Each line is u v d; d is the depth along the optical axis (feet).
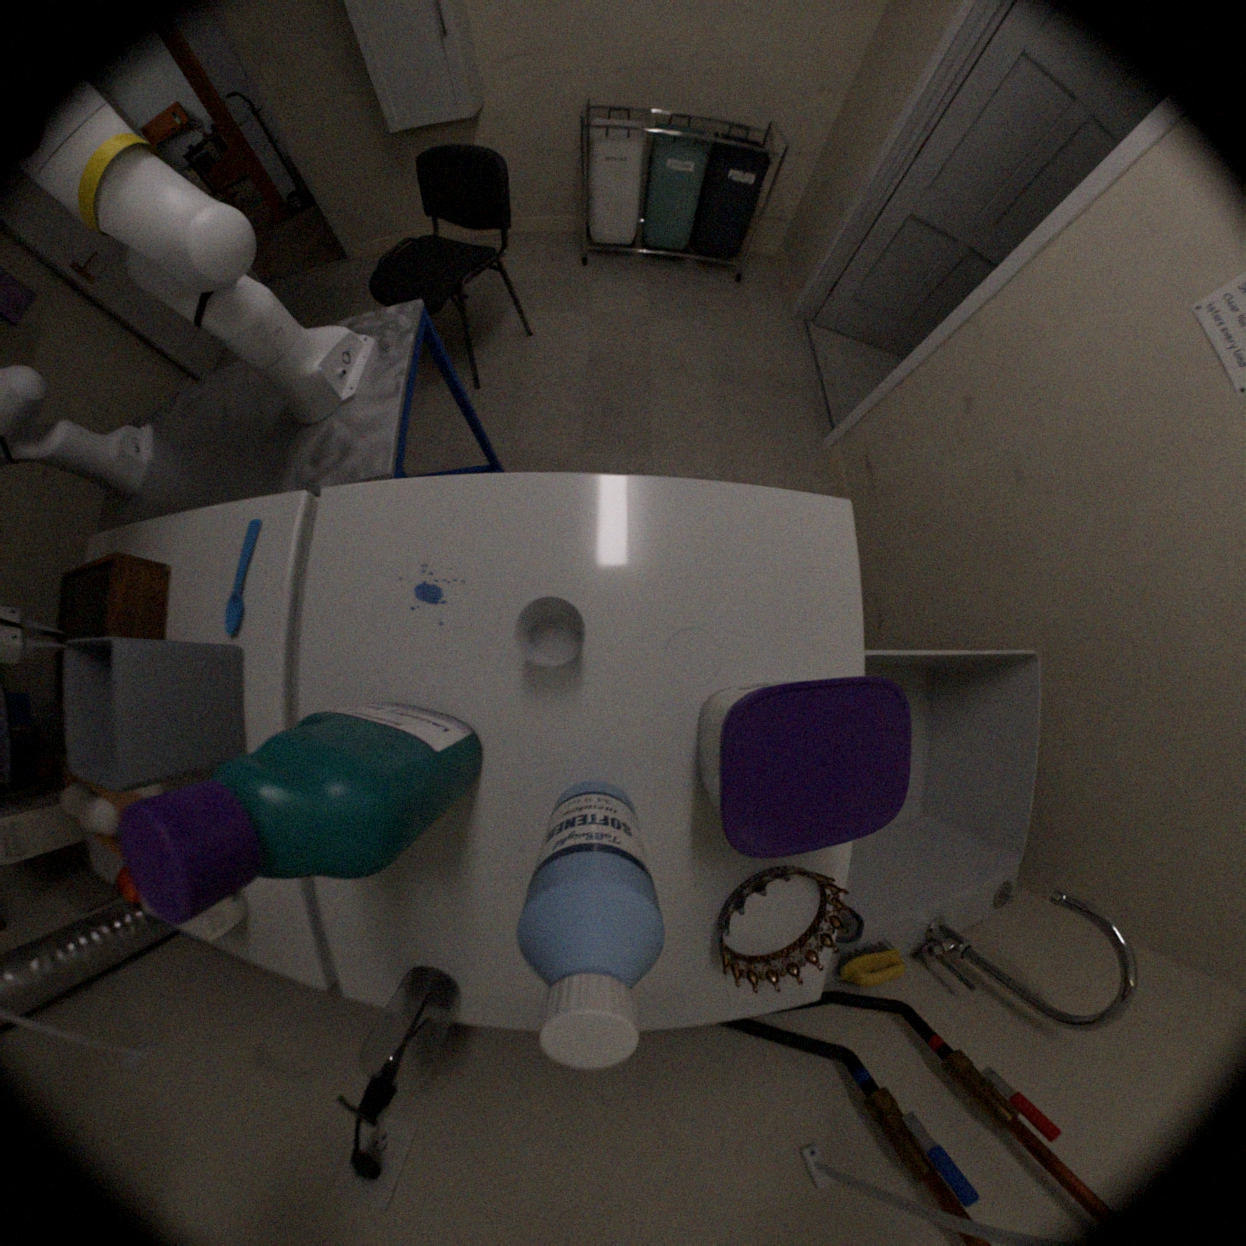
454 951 1.010
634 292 4.858
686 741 1.129
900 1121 0.495
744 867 1.103
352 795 0.499
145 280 0.467
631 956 0.461
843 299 4.324
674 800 1.110
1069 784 1.488
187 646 0.792
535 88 2.260
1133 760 1.057
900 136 1.636
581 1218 0.391
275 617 1.071
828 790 0.802
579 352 4.674
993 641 2.312
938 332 2.351
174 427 1.522
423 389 4.485
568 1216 0.395
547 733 1.105
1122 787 1.096
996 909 1.489
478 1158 0.564
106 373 2.249
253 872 0.341
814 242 3.912
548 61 1.865
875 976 1.208
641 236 5.038
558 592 1.144
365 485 1.134
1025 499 1.911
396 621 1.103
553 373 4.615
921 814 2.518
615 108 2.585
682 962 1.057
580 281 4.826
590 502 1.175
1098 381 1.092
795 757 0.804
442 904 1.027
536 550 1.151
